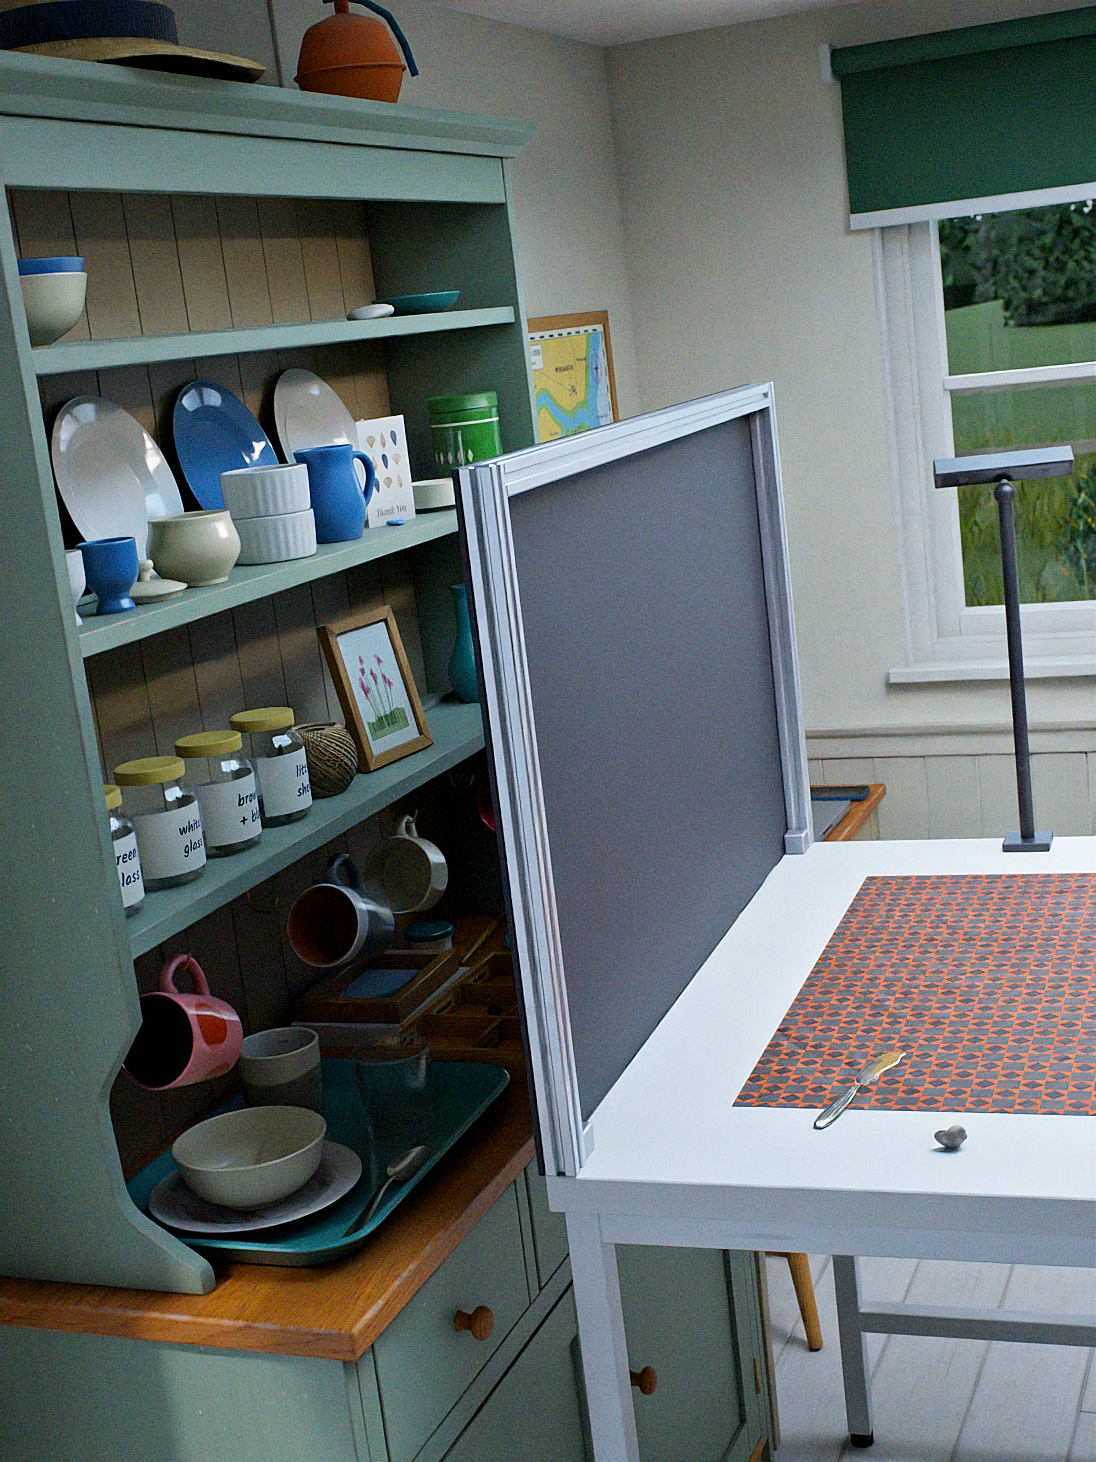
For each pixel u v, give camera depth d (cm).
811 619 356.3
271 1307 164.2
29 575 156.9
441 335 251.0
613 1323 176.8
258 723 196.4
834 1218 165.6
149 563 178.3
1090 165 319.6
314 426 234.0
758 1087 187.8
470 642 251.4
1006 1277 327.3
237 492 197.0
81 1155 168.9
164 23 171.3
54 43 164.8
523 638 165.6
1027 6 319.2
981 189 326.7
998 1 320.6
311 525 200.4
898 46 322.6
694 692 226.3
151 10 169.4
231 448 216.0
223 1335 163.2
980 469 244.6
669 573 218.6
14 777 162.1
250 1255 171.1
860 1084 184.8
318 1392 162.9
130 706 199.3
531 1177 198.4
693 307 351.0
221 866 185.5
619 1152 177.1
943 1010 201.9
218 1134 187.9
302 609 232.6
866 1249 166.4
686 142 344.6
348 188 204.9
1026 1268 329.5
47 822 162.0
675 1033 204.5
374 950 205.3
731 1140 176.8
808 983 214.5
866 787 347.8
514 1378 193.0
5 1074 169.9
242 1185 176.2
